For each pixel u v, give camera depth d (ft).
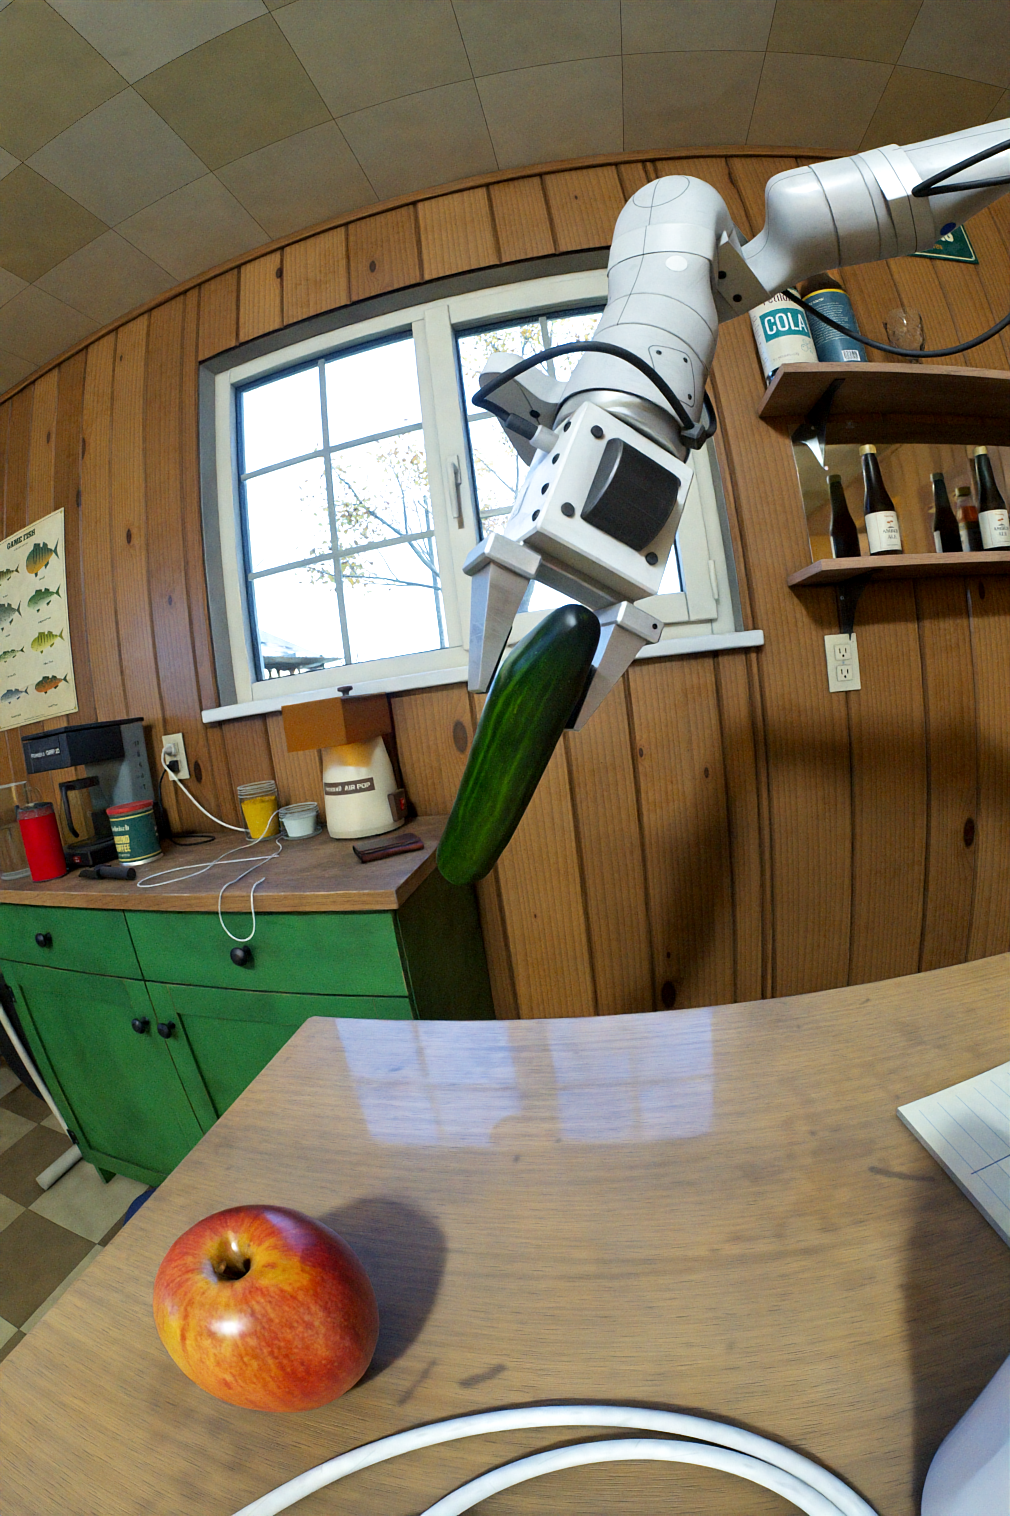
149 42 1.408
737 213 3.115
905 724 3.488
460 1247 0.588
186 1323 0.307
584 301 3.620
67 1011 3.176
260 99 2.139
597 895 3.955
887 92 2.119
